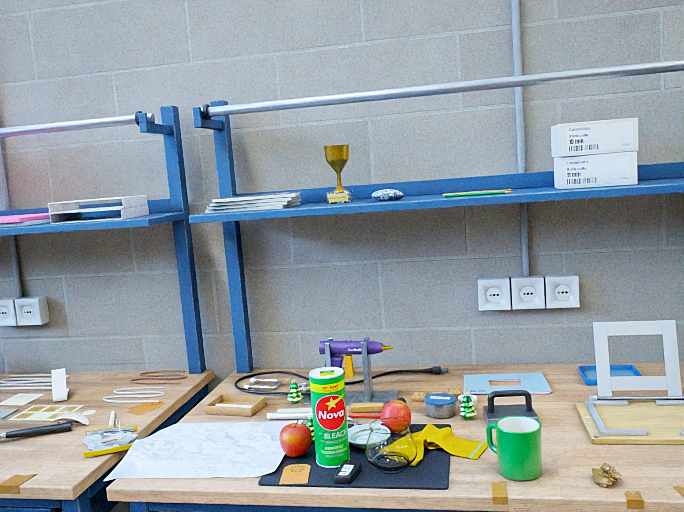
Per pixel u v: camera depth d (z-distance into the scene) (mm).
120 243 1976
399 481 1159
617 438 1246
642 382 1414
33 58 1944
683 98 1629
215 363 1973
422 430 1373
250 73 1827
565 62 1669
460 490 1119
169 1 1842
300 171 1840
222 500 1187
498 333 1799
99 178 1959
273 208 1622
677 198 1664
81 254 2006
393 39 1741
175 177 1838
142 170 1929
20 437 1520
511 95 1705
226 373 1970
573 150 1480
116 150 1936
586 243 1721
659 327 1421
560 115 1689
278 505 1168
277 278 1897
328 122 1805
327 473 1211
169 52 1863
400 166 1785
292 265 1883
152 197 1935
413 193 1753
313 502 1154
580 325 1754
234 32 1819
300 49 1791
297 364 1923
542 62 1679
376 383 1707
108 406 1689
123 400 1727
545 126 1700
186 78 1864
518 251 1757
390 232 1816
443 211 1780
